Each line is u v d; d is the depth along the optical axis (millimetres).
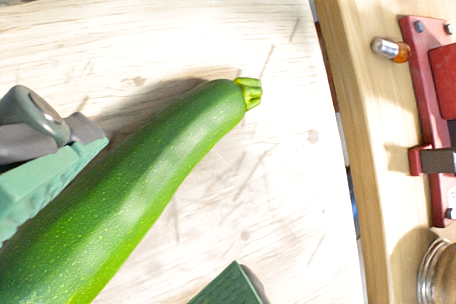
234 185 252
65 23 202
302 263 278
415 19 356
